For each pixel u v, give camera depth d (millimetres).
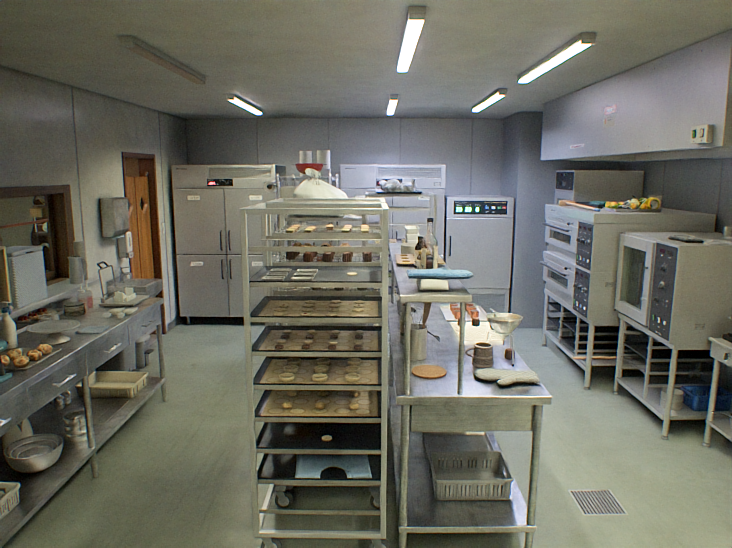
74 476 3283
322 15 2429
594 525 2835
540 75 3879
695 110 2849
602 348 5035
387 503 2984
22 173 3667
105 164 4851
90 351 3196
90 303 3937
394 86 4428
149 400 4428
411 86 4425
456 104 5555
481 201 6320
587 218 4517
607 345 5123
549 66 3283
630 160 5557
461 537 2753
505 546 2681
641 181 5625
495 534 2774
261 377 2584
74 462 3063
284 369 2635
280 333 2744
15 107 3577
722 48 2607
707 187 4543
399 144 6991
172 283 6534
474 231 6382
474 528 2522
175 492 3137
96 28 2594
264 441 2609
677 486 3181
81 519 2866
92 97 4599
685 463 3438
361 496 3115
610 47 2985
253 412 2449
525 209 6312
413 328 2954
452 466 2995
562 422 4046
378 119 6940
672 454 3555
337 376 2592
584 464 3449
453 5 2276
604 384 4779
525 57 3285
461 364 2385
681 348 3618
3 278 3211
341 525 2852
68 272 4288
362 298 2788
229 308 6574
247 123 6960
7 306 2971
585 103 4377
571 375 5001
